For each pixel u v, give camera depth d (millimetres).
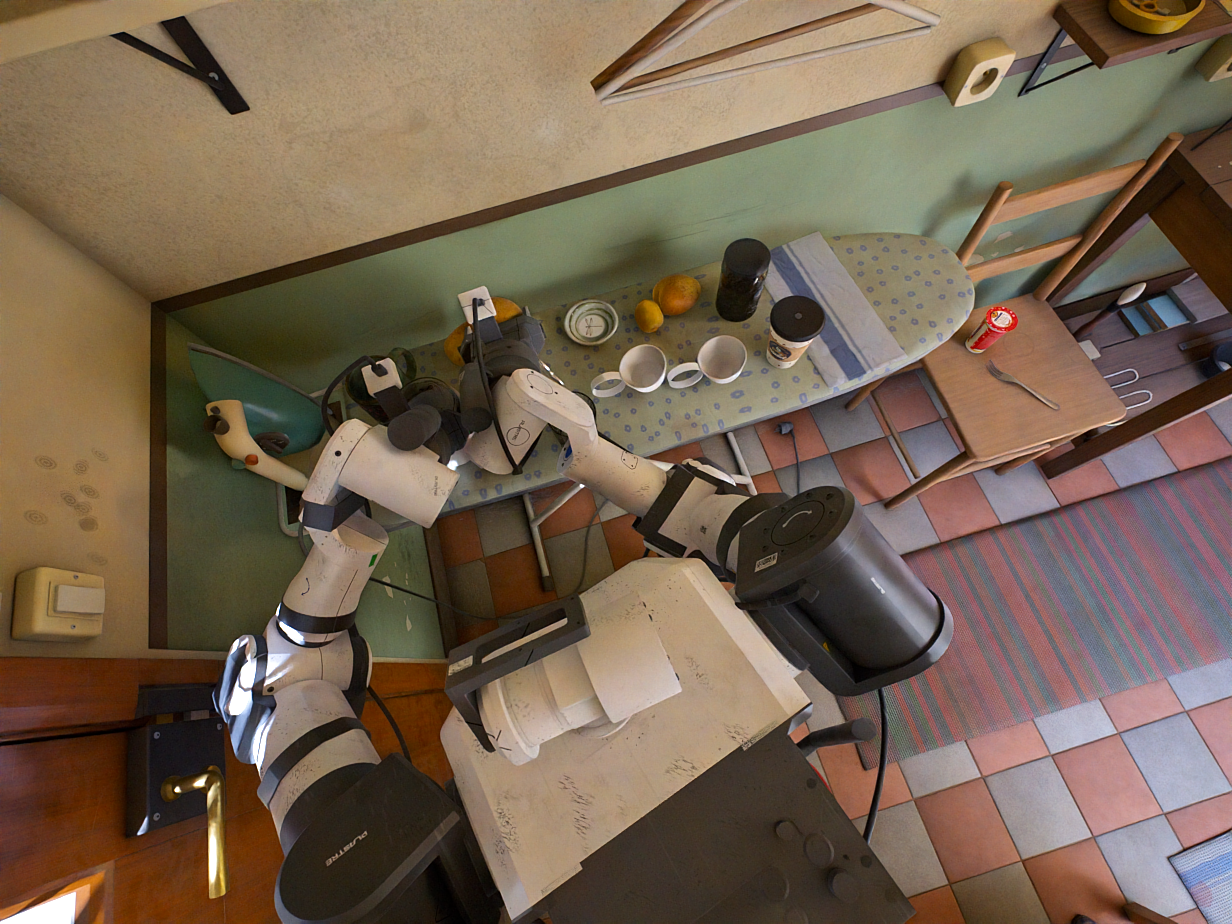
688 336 959
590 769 380
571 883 351
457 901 417
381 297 917
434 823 380
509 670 300
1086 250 1259
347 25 565
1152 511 1653
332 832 385
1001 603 1595
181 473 760
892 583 415
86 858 504
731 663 397
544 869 356
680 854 348
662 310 943
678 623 416
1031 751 1471
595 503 1791
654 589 432
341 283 867
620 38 652
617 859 353
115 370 701
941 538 1675
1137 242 1525
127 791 557
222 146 636
